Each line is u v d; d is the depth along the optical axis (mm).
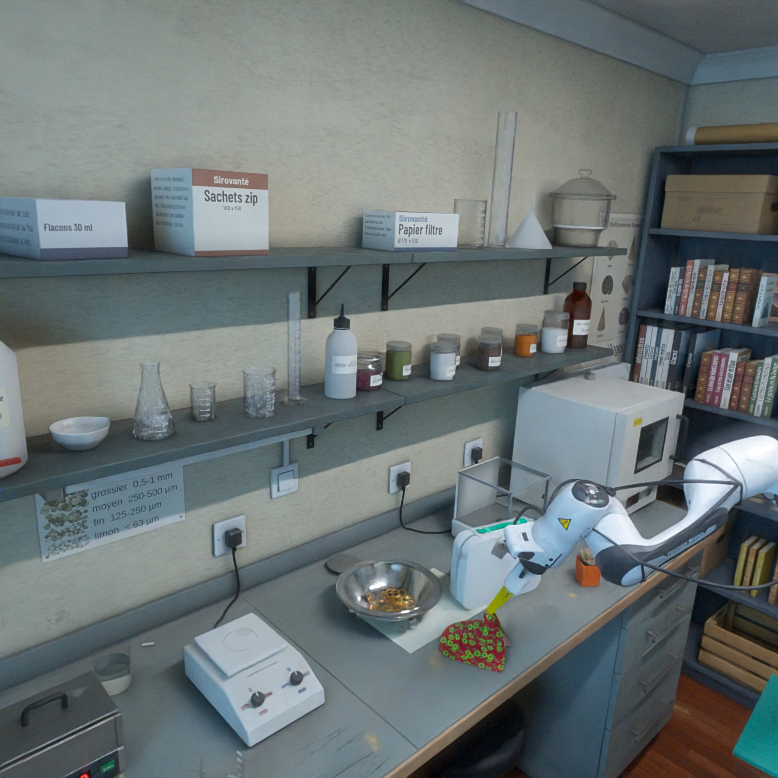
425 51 1658
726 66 2496
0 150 1085
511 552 1242
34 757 983
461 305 1979
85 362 1258
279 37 1379
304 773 1119
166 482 1432
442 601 1623
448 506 2141
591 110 2210
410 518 2019
